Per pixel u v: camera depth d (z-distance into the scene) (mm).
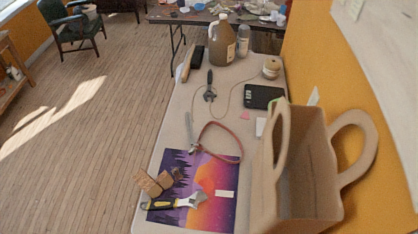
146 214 778
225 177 875
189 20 1967
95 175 1790
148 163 1880
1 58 2182
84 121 2159
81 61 2822
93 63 2780
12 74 2167
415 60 284
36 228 1450
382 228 333
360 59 472
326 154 571
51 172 1781
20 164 1808
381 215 346
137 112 2237
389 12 347
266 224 502
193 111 1091
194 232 742
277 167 469
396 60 337
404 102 314
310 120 684
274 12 1976
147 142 2014
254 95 1138
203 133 1011
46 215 1530
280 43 3082
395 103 339
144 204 786
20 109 2268
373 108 428
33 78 2632
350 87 539
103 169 1829
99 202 1642
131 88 2460
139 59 2805
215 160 922
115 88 2463
